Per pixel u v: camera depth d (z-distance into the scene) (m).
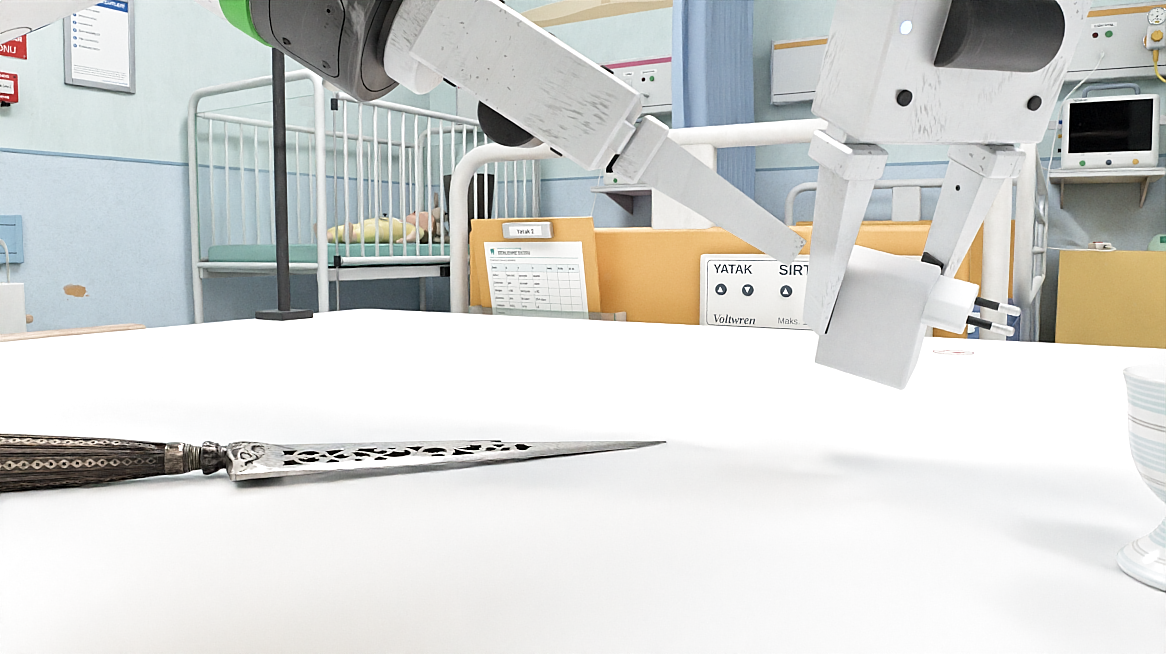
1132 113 2.397
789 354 0.804
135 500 0.333
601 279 1.295
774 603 0.239
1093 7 2.586
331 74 0.345
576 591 0.248
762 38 3.233
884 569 0.264
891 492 0.348
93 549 0.277
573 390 0.601
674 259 1.228
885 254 0.364
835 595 0.244
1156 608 0.229
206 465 0.363
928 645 0.212
